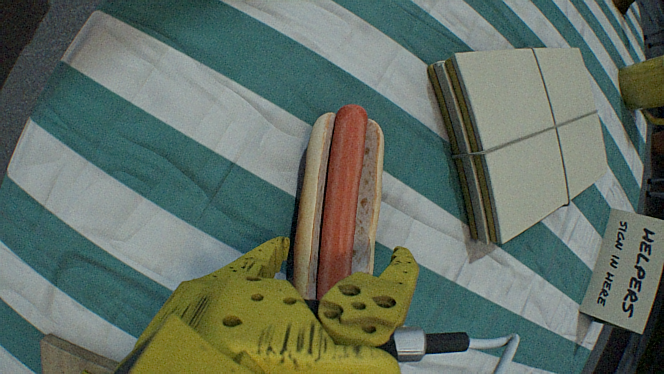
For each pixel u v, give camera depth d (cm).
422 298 22.8
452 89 21.1
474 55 20.1
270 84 19.8
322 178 18.2
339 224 17.4
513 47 25.8
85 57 16.3
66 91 16.0
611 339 158.4
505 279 25.3
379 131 18.1
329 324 6.8
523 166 21.3
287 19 20.1
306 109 20.5
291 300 7.5
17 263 14.8
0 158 67.4
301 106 20.4
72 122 16.2
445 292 23.4
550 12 28.3
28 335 14.7
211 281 9.7
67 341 15.7
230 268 11.2
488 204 21.3
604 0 34.3
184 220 18.4
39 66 71.1
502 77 20.9
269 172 19.9
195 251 18.6
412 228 22.5
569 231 28.2
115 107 17.1
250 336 6.0
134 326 17.3
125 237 17.4
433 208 23.0
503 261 25.1
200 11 18.5
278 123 20.0
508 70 21.1
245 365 5.3
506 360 6.9
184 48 18.3
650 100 28.8
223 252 19.1
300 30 20.3
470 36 24.3
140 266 17.6
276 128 20.0
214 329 6.0
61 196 16.1
